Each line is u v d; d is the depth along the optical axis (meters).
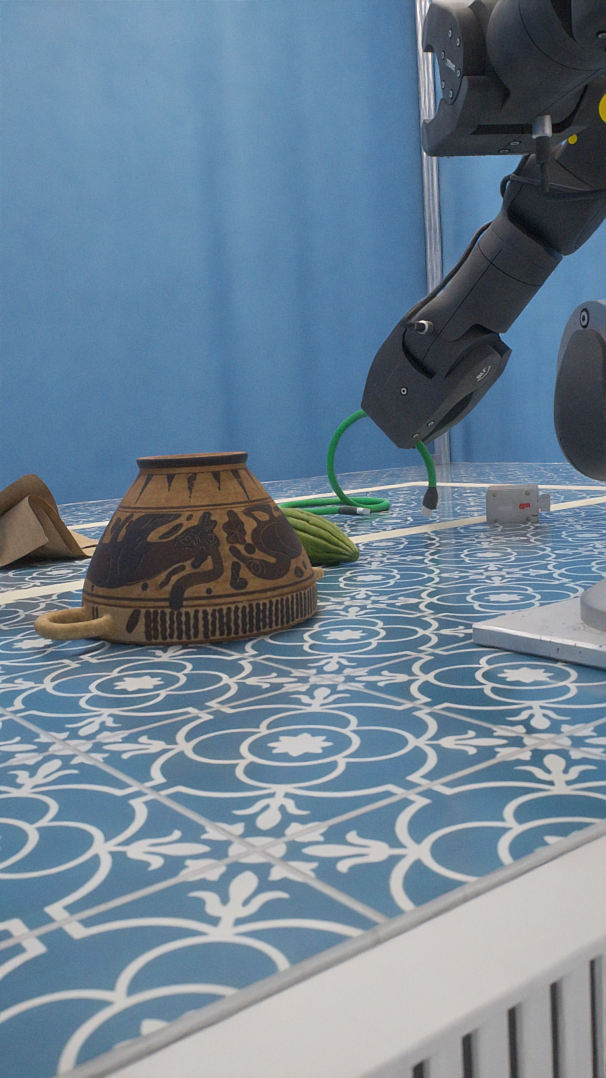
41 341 1.372
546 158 0.581
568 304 1.581
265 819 0.269
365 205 1.683
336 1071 0.170
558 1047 0.206
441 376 0.858
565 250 0.800
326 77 1.624
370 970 0.199
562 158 0.777
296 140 1.597
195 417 1.515
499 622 0.446
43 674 0.443
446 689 0.381
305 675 0.414
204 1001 0.187
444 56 0.585
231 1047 0.178
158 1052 0.178
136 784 0.302
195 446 1.519
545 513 0.936
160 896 0.230
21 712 0.386
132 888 0.234
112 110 1.404
